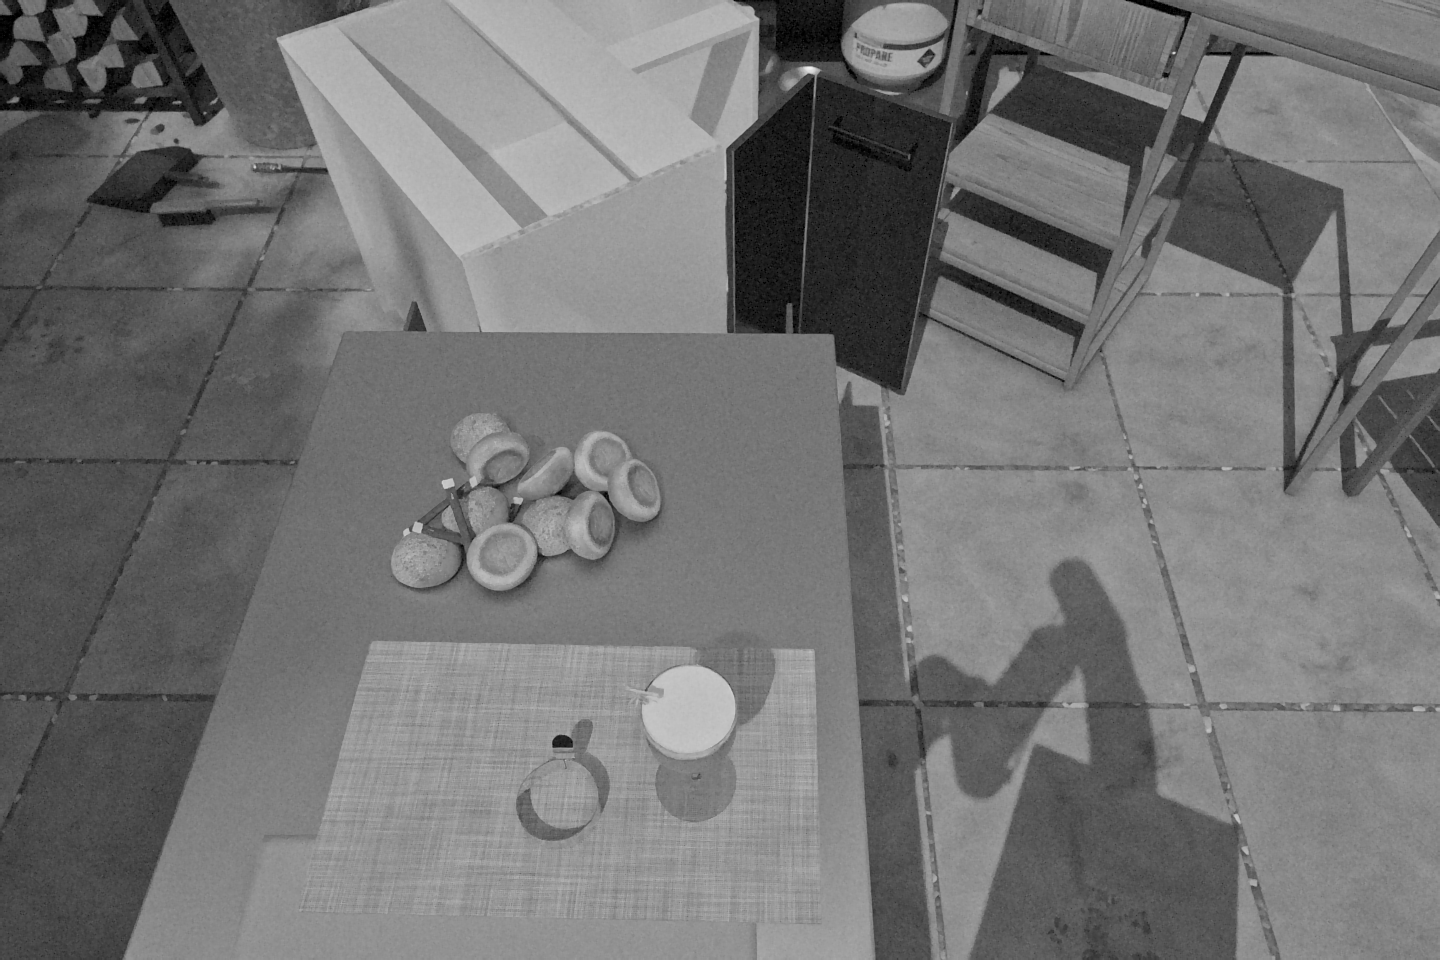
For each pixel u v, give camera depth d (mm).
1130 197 2168
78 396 2471
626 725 993
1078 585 2128
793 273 2195
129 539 2214
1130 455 2345
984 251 2394
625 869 909
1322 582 2128
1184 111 3187
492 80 2254
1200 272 2725
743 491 1170
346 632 1061
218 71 2889
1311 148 3064
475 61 2199
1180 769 1882
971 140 2298
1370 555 2168
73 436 2394
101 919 1733
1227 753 1901
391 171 1679
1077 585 2128
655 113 1777
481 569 1064
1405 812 1830
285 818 942
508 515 1130
